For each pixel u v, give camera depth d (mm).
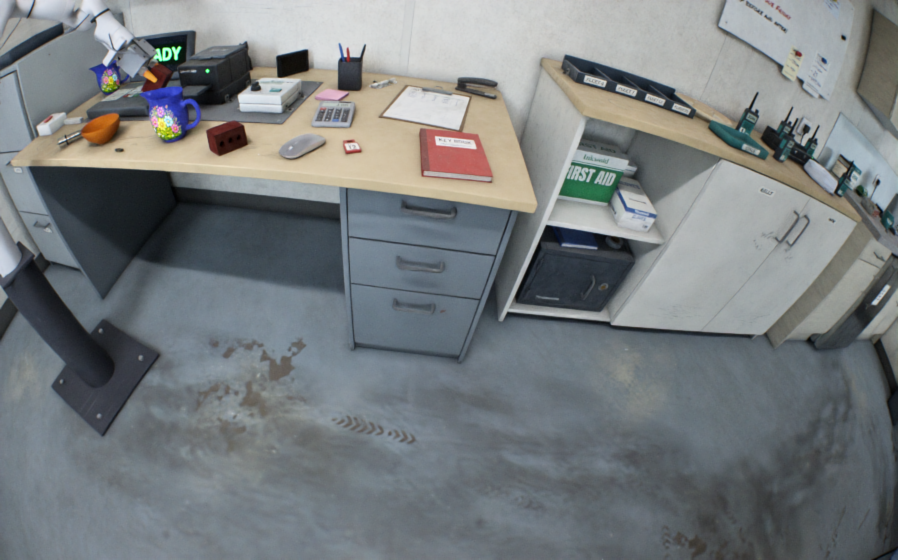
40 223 1005
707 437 1091
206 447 897
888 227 923
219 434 936
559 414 1145
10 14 273
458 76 1233
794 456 988
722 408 1187
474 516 881
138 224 1373
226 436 937
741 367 1351
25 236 1043
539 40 1114
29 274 597
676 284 1189
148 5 982
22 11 325
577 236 1217
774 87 1052
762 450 1032
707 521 846
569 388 1223
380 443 1012
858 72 808
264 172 693
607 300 1342
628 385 1250
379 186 709
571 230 1237
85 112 865
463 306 1023
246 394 1047
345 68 1006
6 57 546
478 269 915
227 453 901
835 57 814
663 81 1152
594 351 1355
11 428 657
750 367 1354
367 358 1221
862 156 1104
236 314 1262
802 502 811
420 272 934
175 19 1044
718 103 1167
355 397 1110
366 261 916
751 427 1116
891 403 1046
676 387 1256
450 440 1046
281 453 938
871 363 1403
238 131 713
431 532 838
